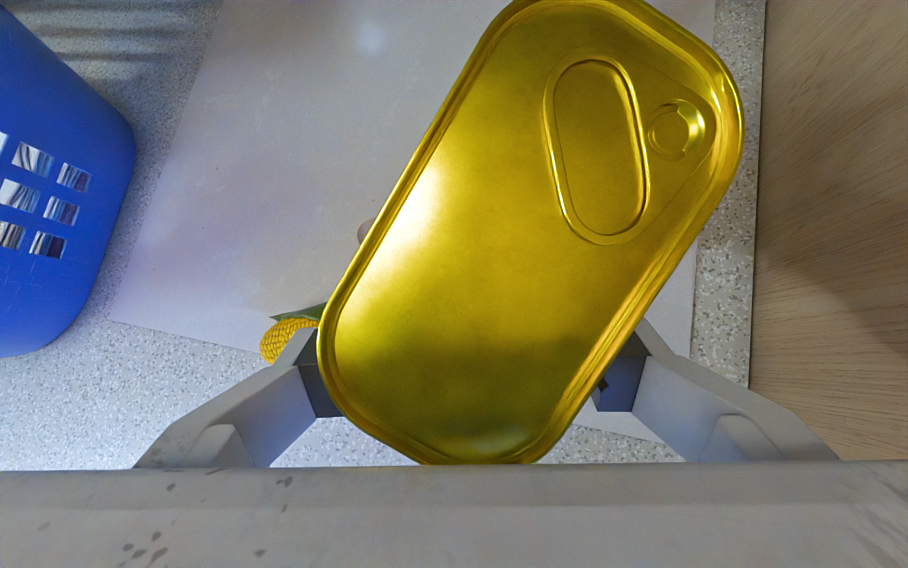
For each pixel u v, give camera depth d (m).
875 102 0.197
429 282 0.075
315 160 0.359
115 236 0.383
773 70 0.295
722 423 0.060
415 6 0.379
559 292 0.075
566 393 0.078
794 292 0.234
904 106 0.180
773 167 0.275
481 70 0.071
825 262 0.213
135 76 0.428
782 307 0.242
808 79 0.253
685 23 0.325
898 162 0.179
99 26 0.457
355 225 0.337
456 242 0.074
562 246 0.074
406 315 0.076
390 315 0.076
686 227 0.074
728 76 0.068
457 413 0.078
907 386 0.159
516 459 0.079
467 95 0.071
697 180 0.073
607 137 0.072
